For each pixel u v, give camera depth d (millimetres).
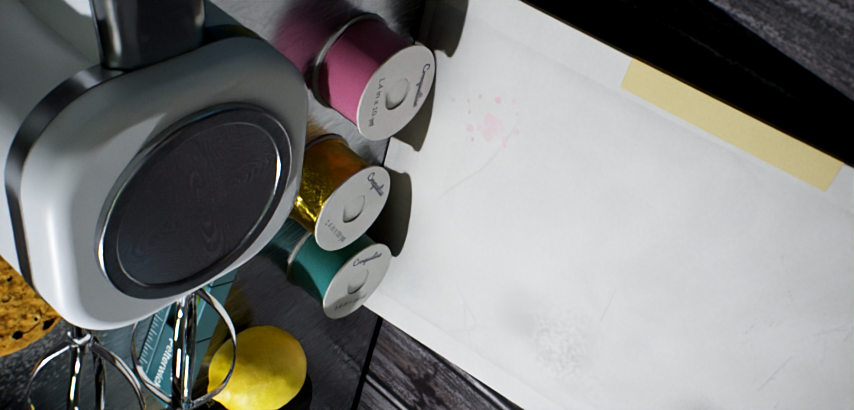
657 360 642
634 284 624
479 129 632
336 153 605
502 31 589
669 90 550
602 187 603
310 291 674
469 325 720
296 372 653
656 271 611
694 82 587
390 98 571
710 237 579
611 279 632
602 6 608
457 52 614
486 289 694
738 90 571
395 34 569
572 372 687
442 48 618
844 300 554
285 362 646
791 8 533
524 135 616
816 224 541
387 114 577
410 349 863
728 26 560
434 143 657
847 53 523
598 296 644
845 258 542
